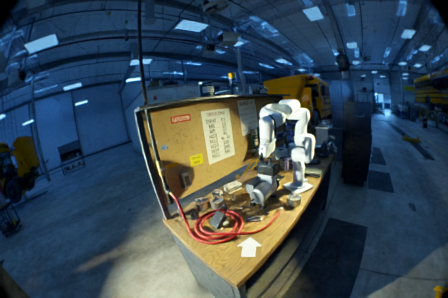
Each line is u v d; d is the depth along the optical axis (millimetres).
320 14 3804
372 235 1177
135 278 1246
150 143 894
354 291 704
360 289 687
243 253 683
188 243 795
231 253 695
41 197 3535
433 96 3295
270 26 8348
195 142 1153
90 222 2273
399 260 661
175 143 1042
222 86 8084
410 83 8933
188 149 1119
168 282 1243
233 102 1374
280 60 10302
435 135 2985
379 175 2245
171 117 997
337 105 3032
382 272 693
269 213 954
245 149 1556
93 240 1787
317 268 1125
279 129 2009
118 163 7044
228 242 774
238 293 598
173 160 1046
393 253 787
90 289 918
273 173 1036
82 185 4488
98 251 1572
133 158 7545
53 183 5355
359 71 14640
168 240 1903
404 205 1259
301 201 996
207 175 1264
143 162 6341
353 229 1403
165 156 1002
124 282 1161
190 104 1083
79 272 1099
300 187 1125
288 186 1197
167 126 987
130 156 8253
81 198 3377
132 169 5558
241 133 1490
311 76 6572
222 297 860
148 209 2726
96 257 1450
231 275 566
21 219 1781
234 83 1242
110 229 2115
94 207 2866
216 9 4421
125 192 3574
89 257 1415
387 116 10547
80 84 5774
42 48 1587
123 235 1987
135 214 2575
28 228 1551
